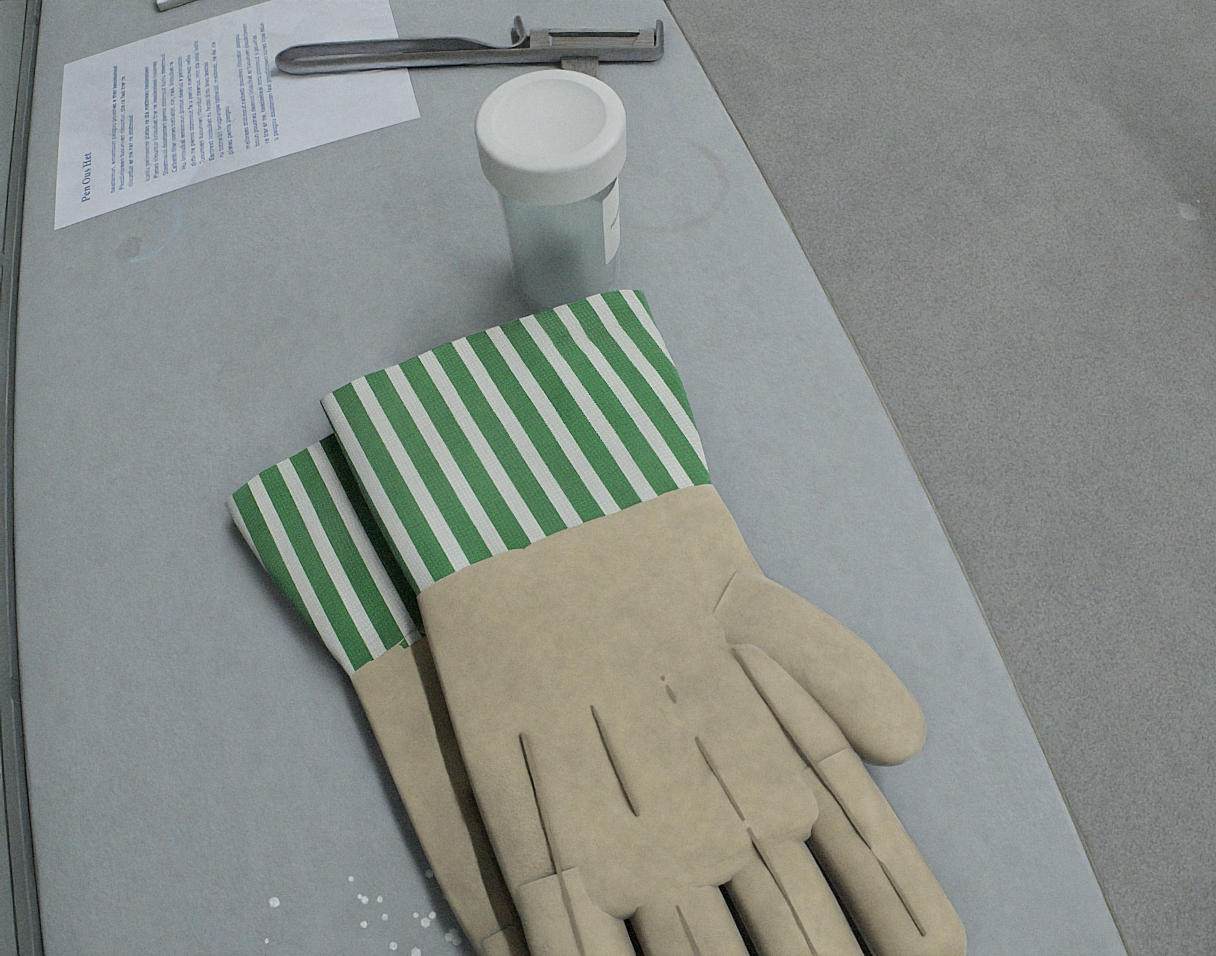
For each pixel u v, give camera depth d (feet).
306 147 1.331
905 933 0.775
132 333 1.195
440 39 1.396
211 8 1.501
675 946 0.769
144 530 1.068
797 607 0.903
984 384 4.170
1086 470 3.973
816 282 1.202
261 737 0.961
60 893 0.886
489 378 1.020
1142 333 4.287
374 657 0.958
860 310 4.354
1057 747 3.458
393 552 0.947
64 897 0.884
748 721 0.855
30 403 1.152
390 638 0.962
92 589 1.036
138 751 0.954
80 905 0.881
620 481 0.970
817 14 5.317
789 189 4.687
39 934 0.892
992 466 3.990
